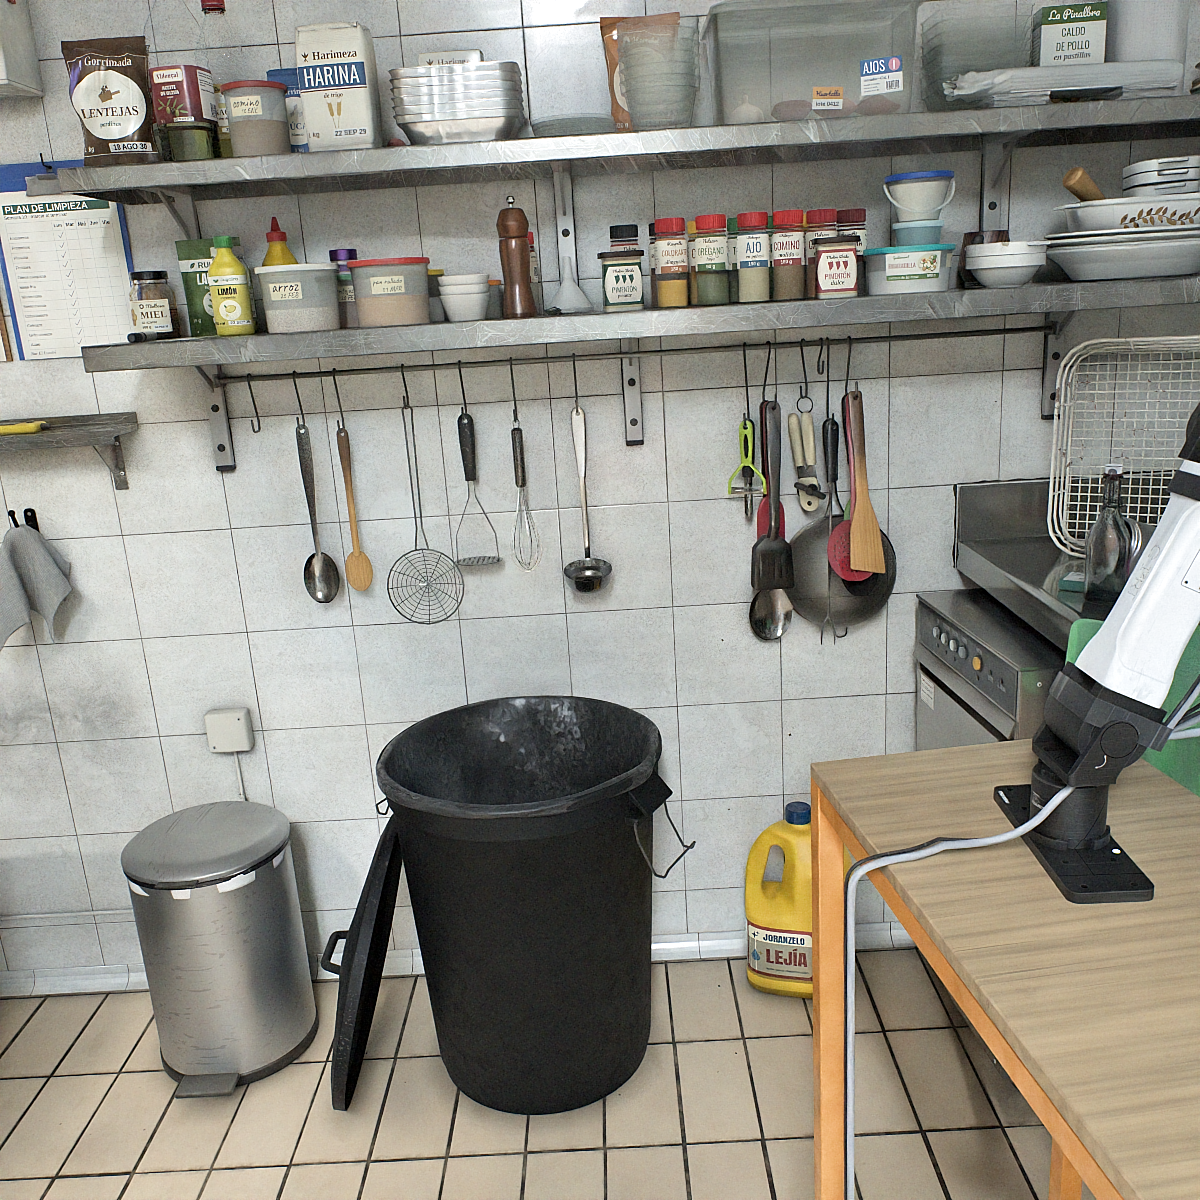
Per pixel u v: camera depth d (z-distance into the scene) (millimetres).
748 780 2200
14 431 1924
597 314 1681
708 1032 2051
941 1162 1717
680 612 2104
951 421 2006
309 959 2306
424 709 2156
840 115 1671
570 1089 1848
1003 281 1705
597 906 1763
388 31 1825
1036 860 952
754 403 1996
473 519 2052
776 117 1680
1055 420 1887
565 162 1743
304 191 1891
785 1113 1839
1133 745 910
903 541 2068
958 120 1635
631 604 2099
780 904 2108
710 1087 1910
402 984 2254
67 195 1887
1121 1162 628
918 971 2190
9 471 2024
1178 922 851
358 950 1696
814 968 1233
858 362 1977
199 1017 1937
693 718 2163
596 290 1940
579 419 1954
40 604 2065
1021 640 1728
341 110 1659
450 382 1983
